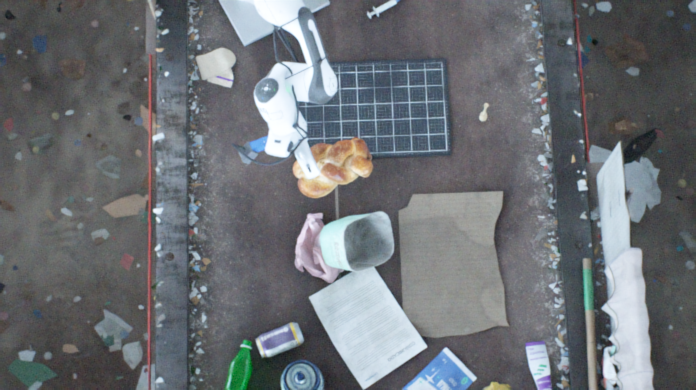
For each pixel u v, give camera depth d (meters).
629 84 5.298
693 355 5.007
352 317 4.181
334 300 4.197
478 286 4.210
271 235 4.260
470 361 4.151
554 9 4.431
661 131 5.242
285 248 4.249
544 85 4.396
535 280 4.220
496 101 4.381
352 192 4.298
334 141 4.341
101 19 5.373
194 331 4.177
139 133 5.244
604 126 5.251
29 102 5.278
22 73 5.311
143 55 5.329
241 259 4.239
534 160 4.327
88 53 5.334
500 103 4.379
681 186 5.182
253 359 4.153
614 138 5.237
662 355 5.007
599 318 4.153
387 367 4.140
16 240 5.128
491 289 4.207
